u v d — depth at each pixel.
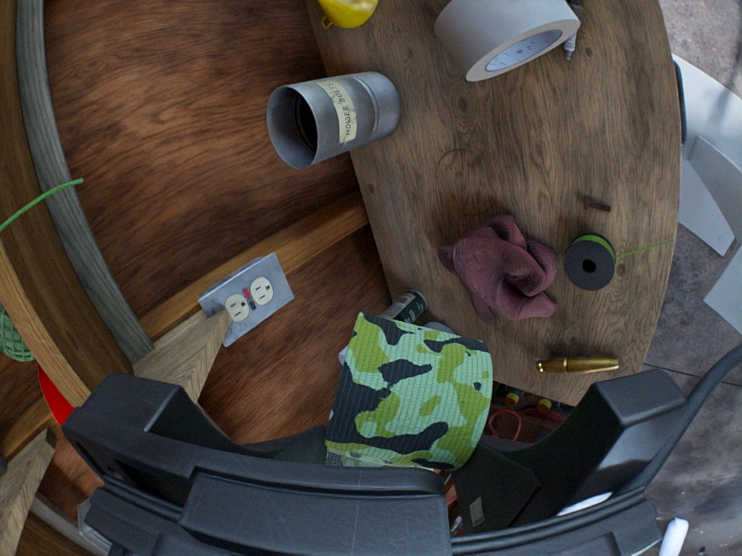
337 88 0.313
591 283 0.302
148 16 0.270
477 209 0.389
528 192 0.328
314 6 0.356
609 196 0.261
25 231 0.120
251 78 0.428
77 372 0.125
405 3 0.282
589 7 0.167
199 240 0.428
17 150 0.123
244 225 0.479
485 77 0.248
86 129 0.265
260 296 0.381
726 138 0.449
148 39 0.286
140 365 0.281
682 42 0.411
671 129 0.178
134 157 0.330
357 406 0.095
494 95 0.292
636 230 0.254
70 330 0.147
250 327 0.378
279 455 0.079
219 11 0.347
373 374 0.097
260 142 0.469
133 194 0.341
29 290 0.102
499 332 0.469
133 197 0.342
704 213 0.620
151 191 0.360
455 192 0.398
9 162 0.104
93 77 0.247
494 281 0.386
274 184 0.504
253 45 0.411
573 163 0.273
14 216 0.080
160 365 0.272
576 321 0.361
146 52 0.293
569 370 0.374
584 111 0.235
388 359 0.101
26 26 0.092
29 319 0.097
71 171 0.264
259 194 0.488
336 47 0.382
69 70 0.213
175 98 0.350
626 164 0.231
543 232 0.340
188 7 0.309
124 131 0.309
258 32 0.409
